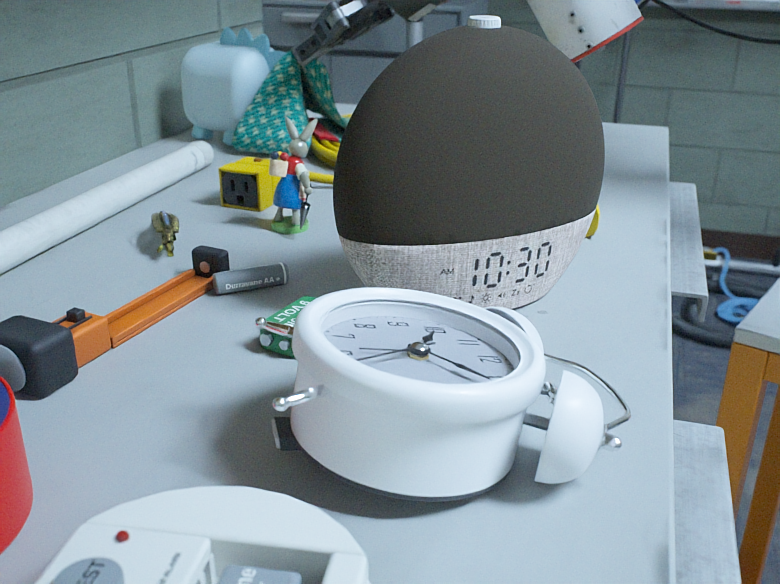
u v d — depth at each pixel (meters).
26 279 0.566
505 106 0.469
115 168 0.821
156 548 0.282
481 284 0.505
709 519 0.403
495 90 0.465
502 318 0.398
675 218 0.818
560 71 0.489
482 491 0.349
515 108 0.471
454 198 0.475
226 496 0.308
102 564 0.269
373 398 0.319
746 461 0.862
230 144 0.899
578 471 0.345
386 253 0.486
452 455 0.332
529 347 0.372
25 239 0.582
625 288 0.564
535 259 0.516
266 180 0.702
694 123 3.014
